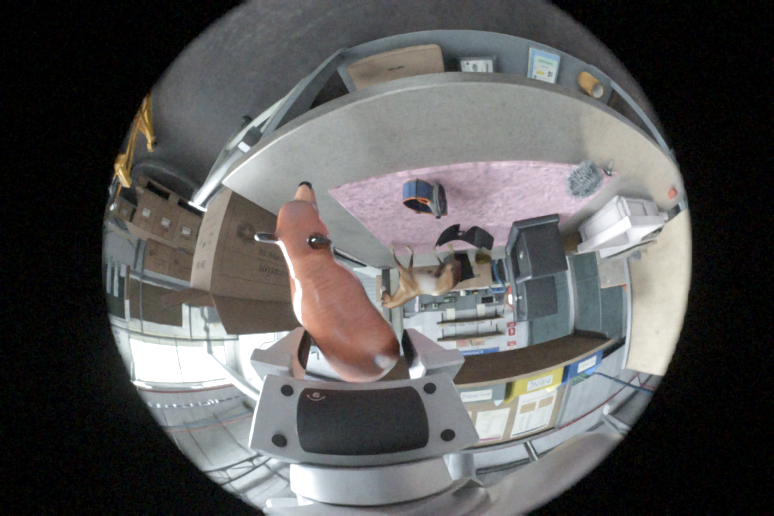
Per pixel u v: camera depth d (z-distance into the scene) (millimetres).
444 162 174
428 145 151
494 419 461
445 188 215
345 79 447
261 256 469
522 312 379
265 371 65
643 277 251
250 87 429
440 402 61
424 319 3092
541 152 136
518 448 1580
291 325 438
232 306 316
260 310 397
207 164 786
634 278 322
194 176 822
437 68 361
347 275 107
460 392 367
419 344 106
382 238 390
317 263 89
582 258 2394
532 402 434
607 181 132
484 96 92
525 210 261
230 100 435
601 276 1410
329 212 273
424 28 312
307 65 439
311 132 125
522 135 122
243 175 155
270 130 188
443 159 169
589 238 270
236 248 378
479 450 400
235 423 2181
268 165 152
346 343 88
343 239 398
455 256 551
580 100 57
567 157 129
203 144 600
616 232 167
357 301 103
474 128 126
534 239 290
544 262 272
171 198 746
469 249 513
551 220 263
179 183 719
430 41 299
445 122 123
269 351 73
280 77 453
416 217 295
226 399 1759
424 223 320
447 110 111
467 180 197
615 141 66
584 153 112
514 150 143
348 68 353
